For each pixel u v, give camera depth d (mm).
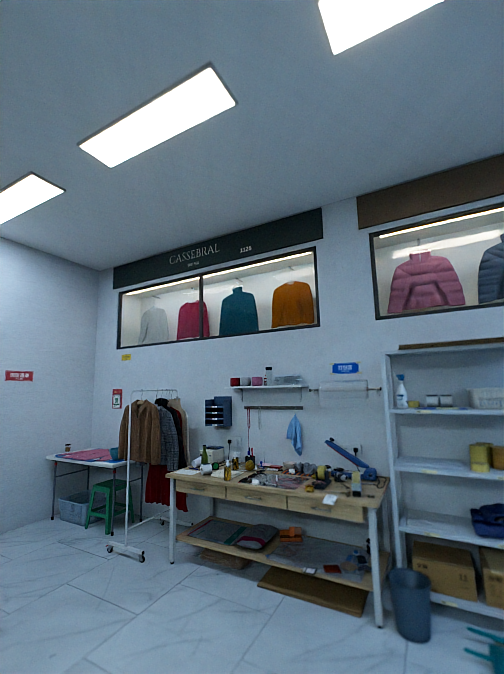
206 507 3519
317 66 1859
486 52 1801
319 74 1907
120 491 4163
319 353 3114
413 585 2105
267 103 2093
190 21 1619
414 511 2525
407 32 1691
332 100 2082
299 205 3268
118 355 4481
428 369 2657
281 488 2436
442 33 1699
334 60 1827
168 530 3519
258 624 2084
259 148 2483
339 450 2738
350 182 2919
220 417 3564
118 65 1829
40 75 1877
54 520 3865
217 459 3308
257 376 3406
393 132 2355
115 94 2007
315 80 1944
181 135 2340
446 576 2153
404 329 2779
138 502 3995
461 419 2510
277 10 1580
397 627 1987
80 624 2118
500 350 2424
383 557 2482
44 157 2529
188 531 3015
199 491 2762
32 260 4068
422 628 1903
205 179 2834
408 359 2737
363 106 2131
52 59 1789
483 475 2073
